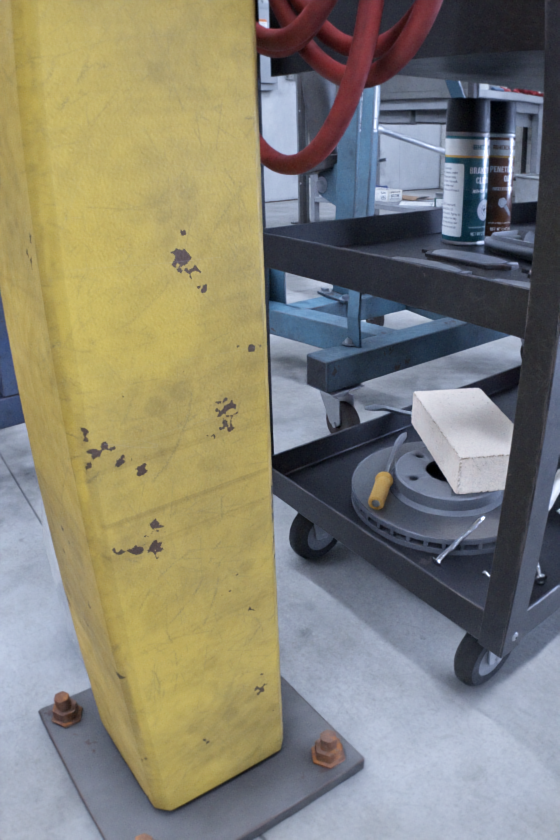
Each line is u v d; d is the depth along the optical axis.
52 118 0.325
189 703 0.538
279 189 6.023
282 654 0.821
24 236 0.372
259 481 0.502
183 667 0.519
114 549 0.441
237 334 0.445
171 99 0.361
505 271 0.721
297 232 0.867
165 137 0.368
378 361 1.366
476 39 0.503
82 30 0.317
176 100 0.363
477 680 0.732
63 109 0.327
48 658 0.811
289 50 0.468
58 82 0.320
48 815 0.591
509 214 0.960
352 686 0.766
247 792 0.608
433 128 6.934
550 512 0.873
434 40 0.539
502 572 0.604
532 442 0.537
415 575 0.723
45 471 0.503
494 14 0.480
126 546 0.446
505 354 1.882
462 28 0.511
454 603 0.678
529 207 1.161
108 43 0.328
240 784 0.618
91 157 0.346
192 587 0.496
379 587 0.941
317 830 0.583
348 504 0.915
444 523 0.821
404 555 0.800
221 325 0.435
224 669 0.550
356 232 0.929
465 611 0.666
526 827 0.565
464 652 0.716
